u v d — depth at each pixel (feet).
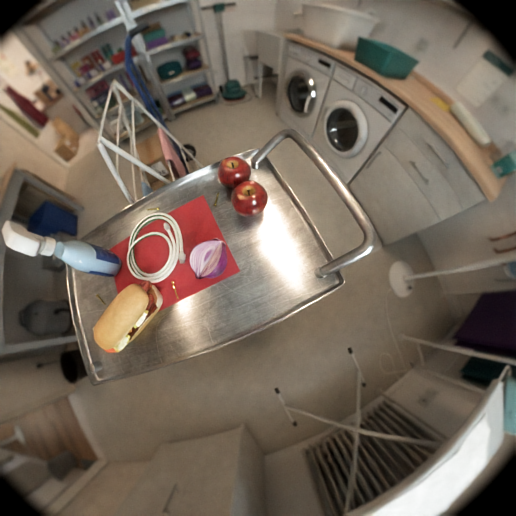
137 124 5.015
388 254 3.764
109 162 0.890
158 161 3.077
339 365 3.182
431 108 1.375
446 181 1.599
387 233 3.395
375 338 3.270
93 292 1.046
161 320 0.986
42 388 2.125
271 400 3.061
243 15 2.976
